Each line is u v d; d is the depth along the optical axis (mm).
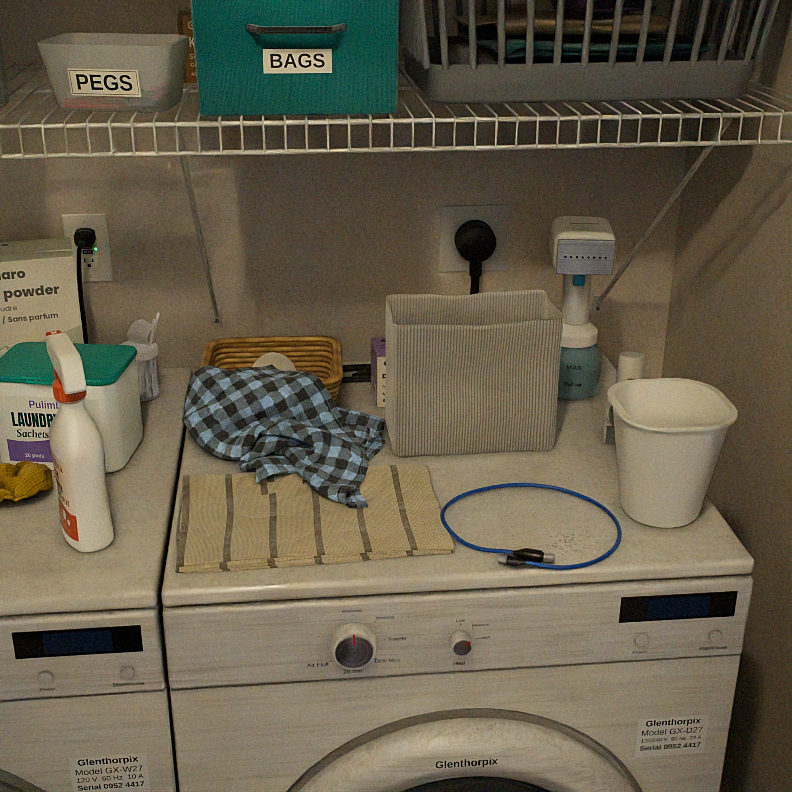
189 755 1344
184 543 1324
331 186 1871
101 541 1315
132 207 1851
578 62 1475
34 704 1291
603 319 2019
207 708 1319
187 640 1270
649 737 1405
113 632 1255
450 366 1494
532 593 1293
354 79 1331
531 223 1932
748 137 1654
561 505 1423
